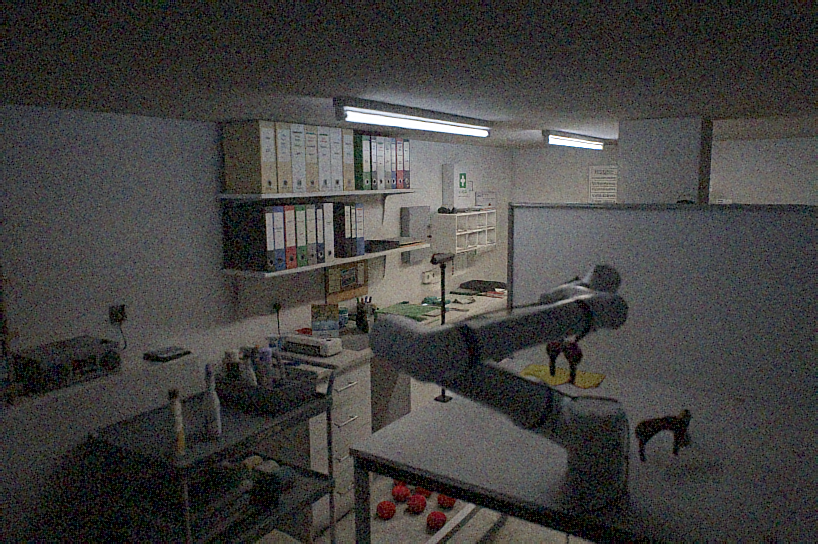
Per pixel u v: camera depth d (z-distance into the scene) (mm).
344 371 3120
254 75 1708
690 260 2674
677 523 1669
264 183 2955
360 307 3743
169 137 2836
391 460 2068
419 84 1905
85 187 2520
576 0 1021
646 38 1309
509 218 3109
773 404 2526
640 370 2856
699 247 2647
